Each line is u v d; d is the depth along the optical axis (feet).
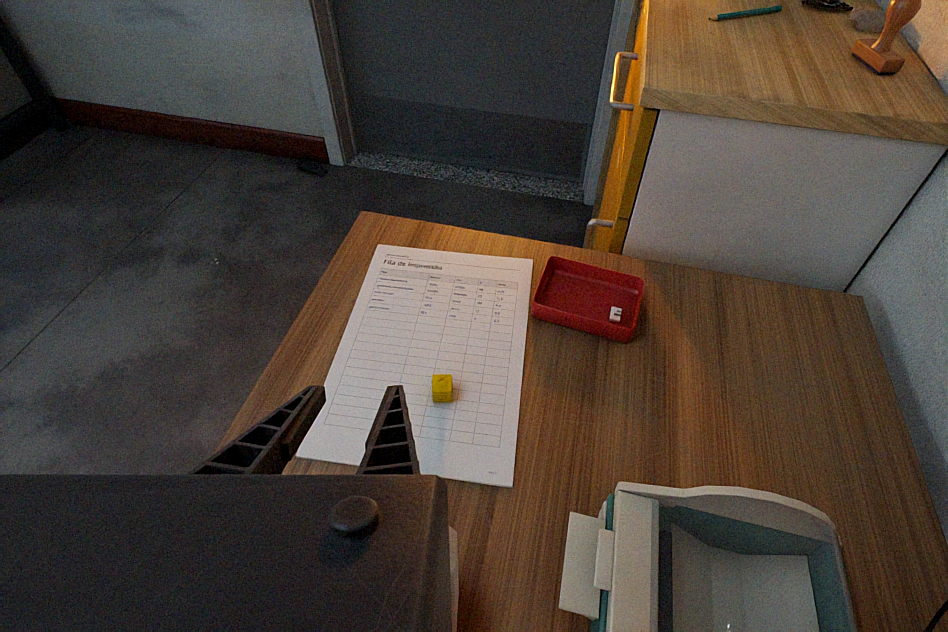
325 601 0.171
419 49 5.996
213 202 6.442
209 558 0.189
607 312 1.982
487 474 1.559
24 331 5.084
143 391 4.642
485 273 2.123
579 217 6.292
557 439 1.644
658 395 1.752
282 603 0.170
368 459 0.394
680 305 2.021
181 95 6.856
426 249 2.217
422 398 1.735
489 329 1.931
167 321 5.178
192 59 6.428
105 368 4.803
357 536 0.196
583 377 1.798
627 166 2.281
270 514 0.210
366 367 1.816
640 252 2.481
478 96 6.221
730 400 1.741
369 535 0.199
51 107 7.278
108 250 5.856
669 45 2.167
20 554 0.191
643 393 1.757
